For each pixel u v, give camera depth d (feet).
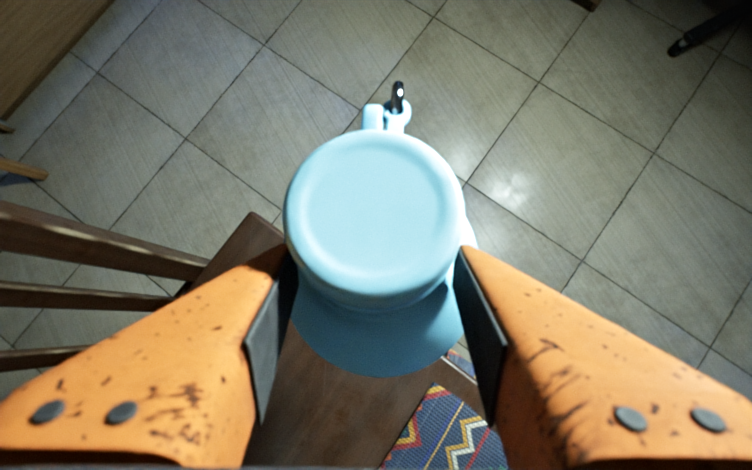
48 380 0.229
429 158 0.370
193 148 4.093
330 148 0.379
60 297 1.350
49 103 4.260
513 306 0.306
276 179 3.991
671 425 0.200
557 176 3.859
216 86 4.199
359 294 0.333
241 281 0.344
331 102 4.105
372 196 0.362
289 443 1.259
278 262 0.385
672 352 3.537
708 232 3.700
